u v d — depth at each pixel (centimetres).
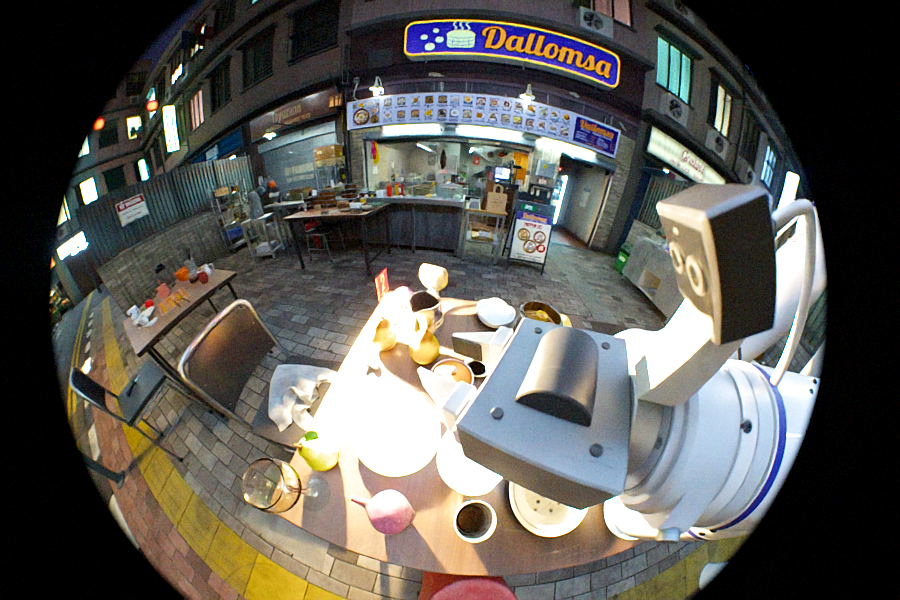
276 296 190.4
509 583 34.6
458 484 26.6
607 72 155.3
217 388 39.9
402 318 64.2
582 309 200.1
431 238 281.7
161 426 50.9
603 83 173.4
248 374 55.1
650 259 209.4
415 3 137.2
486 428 7.9
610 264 342.0
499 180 415.4
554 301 210.4
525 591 30.0
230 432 73.3
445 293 210.2
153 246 139.0
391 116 299.1
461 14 142.0
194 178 186.4
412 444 33.5
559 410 7.2
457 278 237.8
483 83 246.5
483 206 230.7
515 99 248.2
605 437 5.8
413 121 303.0
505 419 8.1
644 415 5.6
